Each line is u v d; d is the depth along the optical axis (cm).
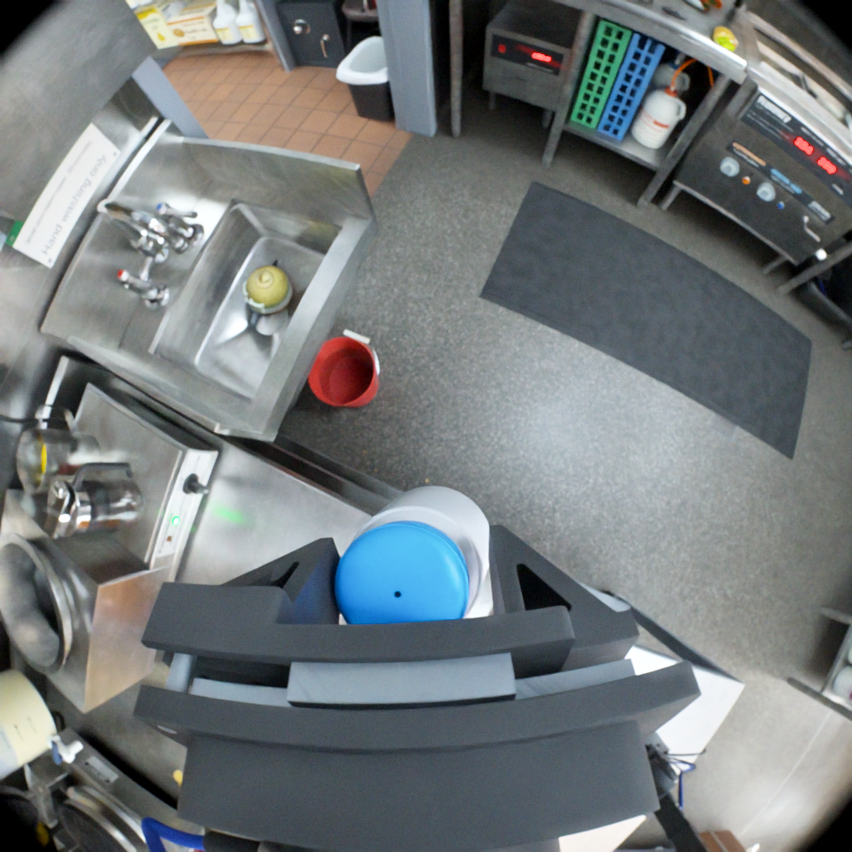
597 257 144.5
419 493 18.0
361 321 146.5
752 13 62.0
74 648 34.0
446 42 113.9
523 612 7.1
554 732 5.2
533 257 145.6
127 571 41.2
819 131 62.4
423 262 147.6
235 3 136.1
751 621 127.5
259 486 53.5
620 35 107.0
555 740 5.3
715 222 144.4
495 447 140.0
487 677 6.4
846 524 127.7
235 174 57.2
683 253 143.3
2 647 43.2
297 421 144.1
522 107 153.9
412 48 105.7
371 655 6.6
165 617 7.2
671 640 84.9
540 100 133.6
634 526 134.9
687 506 134.4
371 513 54.0
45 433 36.7
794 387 135.5
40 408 37.5
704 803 117.0
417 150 153.2
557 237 146.0
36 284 39.2
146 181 47.8
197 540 53.2
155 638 6.7
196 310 66.5
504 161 150.9
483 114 154.1
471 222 148.4
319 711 5.7
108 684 38.5
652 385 139.3
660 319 141.1
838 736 111.9
